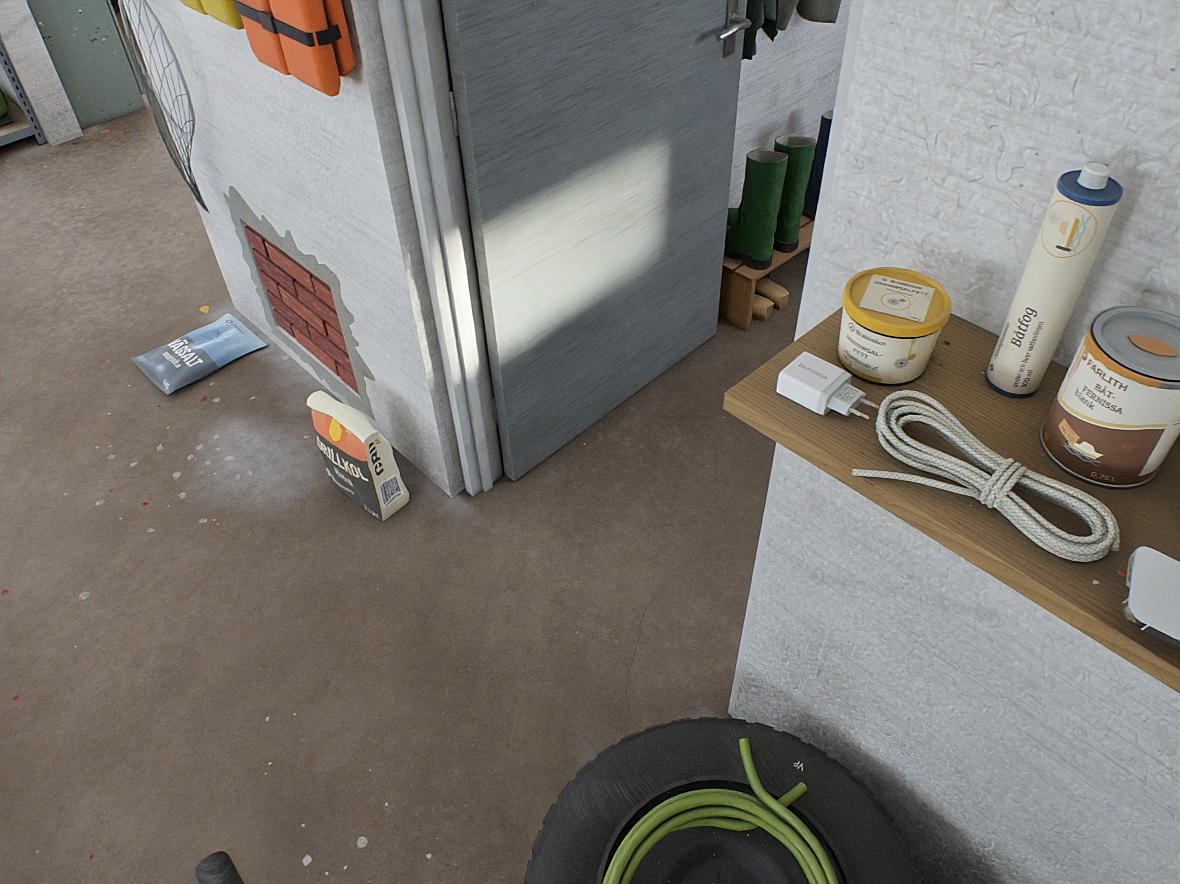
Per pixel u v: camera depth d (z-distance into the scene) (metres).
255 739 1.906
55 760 1.880
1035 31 0.725
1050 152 0.768
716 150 2.349
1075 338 0.840
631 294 2.390
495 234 1.895
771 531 1.376
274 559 2.261
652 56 1.980
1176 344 0.696
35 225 3.522
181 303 3.091
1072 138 0.748
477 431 2.247
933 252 0.909
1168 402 0.675
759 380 0.861
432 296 1.946
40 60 3.827
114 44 4.063
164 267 3.262
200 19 2.007
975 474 0.731
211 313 3.042
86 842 1.751
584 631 2.081
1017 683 1.140
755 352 2.800
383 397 2.391
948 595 1.154
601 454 2.497
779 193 2.583
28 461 2.545
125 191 3.697
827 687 1.486
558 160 1.925
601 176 2.057
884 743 1.445
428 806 1.792
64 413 2.692
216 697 1.982
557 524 2.318
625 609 2.122
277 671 2.026
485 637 2.077
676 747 1.483
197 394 2.736
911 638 1.255
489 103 1.705
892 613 1.259
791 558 1.374
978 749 1.270
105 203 3.629
